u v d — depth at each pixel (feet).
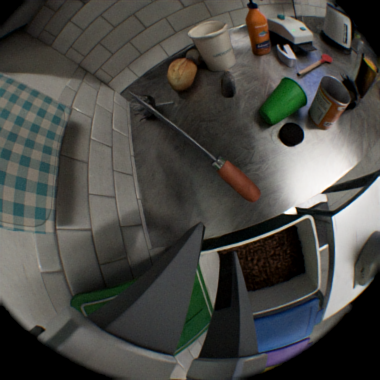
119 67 1.358
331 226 0.630
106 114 1.316
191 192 1.063
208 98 1.211
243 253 1.158
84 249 0.599
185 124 1.258
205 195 1.004
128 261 0.825
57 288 0.306
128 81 1.594
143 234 1.096
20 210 0.275
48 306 0.178
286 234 0.995
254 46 0.954
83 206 0.741
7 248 0.186
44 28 0.404
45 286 0.255
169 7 0.793
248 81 1.049
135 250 0.931
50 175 0.458
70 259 0.486
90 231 0.702
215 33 0.784
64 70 0.884
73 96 0.944
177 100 1.395
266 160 0.849
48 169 0.458
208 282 0.904
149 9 0.774
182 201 1.079
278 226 0.876
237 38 1.218
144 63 1.419
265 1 0.589
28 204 0.318
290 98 0.651
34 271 0.261
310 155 0.684
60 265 0.413
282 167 0.781
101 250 0.694
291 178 0.732
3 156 0.238
